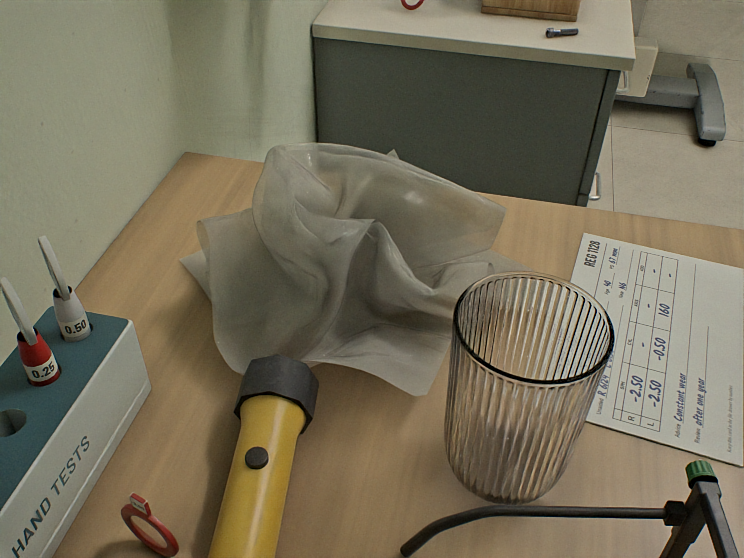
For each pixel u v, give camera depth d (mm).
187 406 478
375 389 491
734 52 2701
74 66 521
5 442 377
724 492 435
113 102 579
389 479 439
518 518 420
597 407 480
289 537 410
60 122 516
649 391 490
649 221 636
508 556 403
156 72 639
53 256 388
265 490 393
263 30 877
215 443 457
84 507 422
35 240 510
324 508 424
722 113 2187
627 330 533
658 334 531
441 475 441
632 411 478
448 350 518
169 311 544
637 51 2143
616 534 414
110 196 597
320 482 437
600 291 565
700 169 2102
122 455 449
